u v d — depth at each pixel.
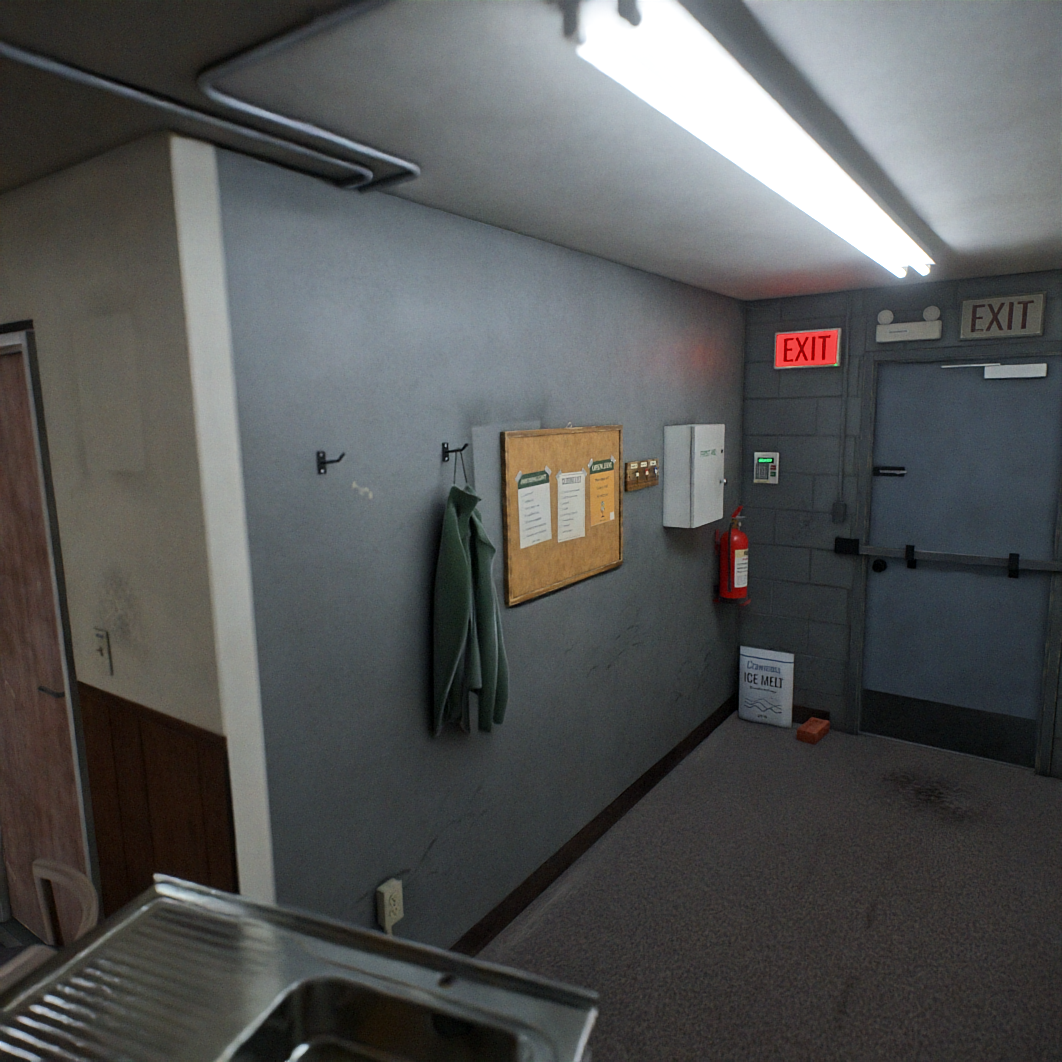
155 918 1.539
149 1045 1.232
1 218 1.952
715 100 1.193
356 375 1.939
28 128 1.494
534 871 2.821
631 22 0.949
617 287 3.005
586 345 2.846
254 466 1.715
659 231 2.461
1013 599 3.671
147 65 1.233
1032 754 3.718
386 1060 1.335
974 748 3.860
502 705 2.345
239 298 1.653
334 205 1.844
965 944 2.553
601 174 1.846
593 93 1.371
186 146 1.533
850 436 3.962
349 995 1.363
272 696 1.802
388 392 2.035
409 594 2.160
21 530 2.281
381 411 2.019
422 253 2.101
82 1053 1.221
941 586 3.841
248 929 1.501
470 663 2.206
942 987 2.369
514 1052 1.244
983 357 3.568
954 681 3.869
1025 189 2.070
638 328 3.176
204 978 1.373
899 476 3.875
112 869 2.127
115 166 1.625
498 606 2.330
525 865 2.769
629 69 1.096
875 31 1.167
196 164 1.553
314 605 1.884
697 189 1.992
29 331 1.956
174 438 1.646
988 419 3.624
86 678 2.053
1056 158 1.809
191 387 1.582
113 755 2.026
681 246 2.700
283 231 1.732
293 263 1.760
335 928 1.473
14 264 1.948
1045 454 3.516
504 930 2.657
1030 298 3.400
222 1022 1.275
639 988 2.383
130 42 1.157
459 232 2.219
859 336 3.866
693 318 3.625
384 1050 1.346
